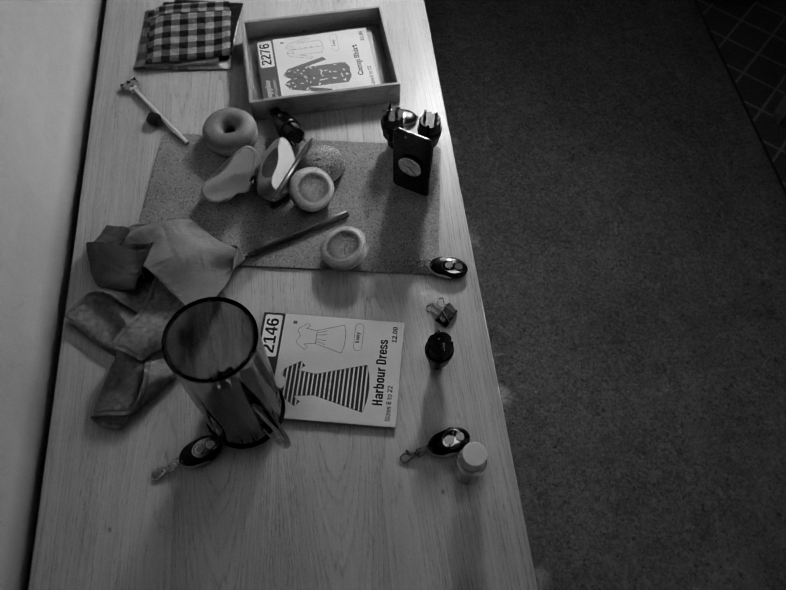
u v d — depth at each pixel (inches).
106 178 44.10
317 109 46.78
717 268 86.84
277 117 44.79
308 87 47.14
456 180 44.43
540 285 85.28
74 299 39.88
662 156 95.43
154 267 38.64
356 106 47.22
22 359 35.31
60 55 43.95
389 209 43.06
